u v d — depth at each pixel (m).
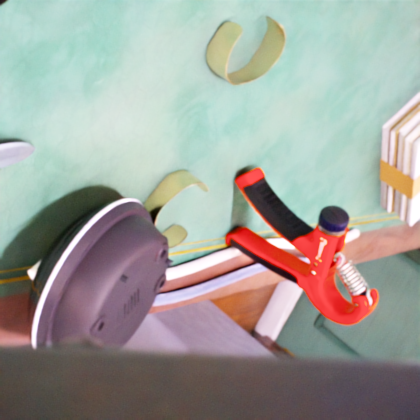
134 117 0.555
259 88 0.646
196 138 0.623
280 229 0.680
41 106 0.487
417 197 0.920
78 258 0.508
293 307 2.879
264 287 2.821
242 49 0.600
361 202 0.934
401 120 0.856
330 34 0.677
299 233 0.668
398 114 0.863
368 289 0.648
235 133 0.659
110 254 0.516
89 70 0.499
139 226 0.541
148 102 0.557
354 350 2.739
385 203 0.970
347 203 0.907
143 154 0.586
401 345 2.631
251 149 0.691
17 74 0.460
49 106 0.492
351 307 0.674
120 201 0.543
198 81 0.584
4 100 0.464
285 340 2.909
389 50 0.769
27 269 0.566
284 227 0.675
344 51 0.710
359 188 0.907
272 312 2.915
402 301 2.620
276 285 2.887
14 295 0.573
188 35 0.547
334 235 0.636
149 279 0.567
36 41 0.456
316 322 2.816
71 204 0.560
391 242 1.093
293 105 0.699
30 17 0.443
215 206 0.702
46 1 0.445
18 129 0.484
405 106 0.867
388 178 0.918
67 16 0.462
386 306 2.656
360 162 0.869
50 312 0.509
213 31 0.564
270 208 0.682
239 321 2.833
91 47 0.489
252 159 0.702
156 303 0.703
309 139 0.756
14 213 0.524
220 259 0.743
